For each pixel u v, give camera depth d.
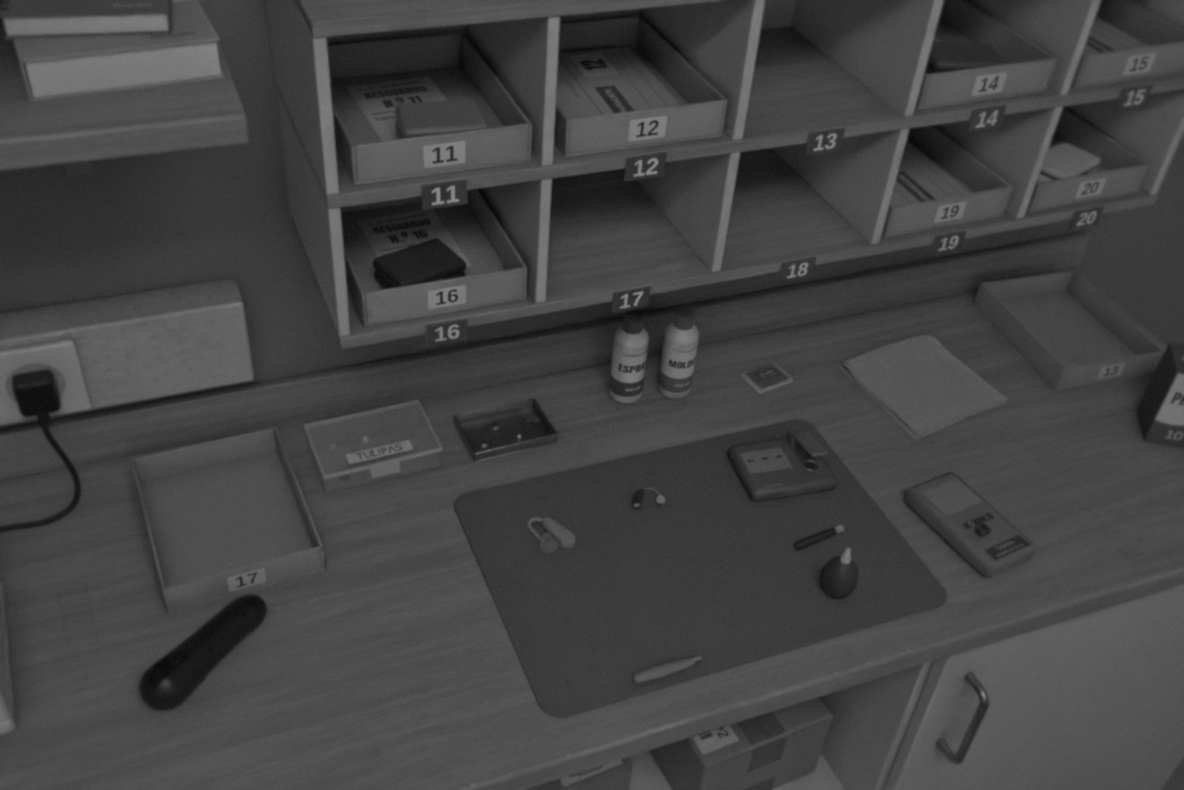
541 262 1.049
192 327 1.165
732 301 1.474
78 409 1.164
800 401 1.426
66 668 1.065
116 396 1.182
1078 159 1.304
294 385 1.300
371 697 1.061
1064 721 1.443
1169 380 1.363
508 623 1.132
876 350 1.494
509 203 1.092
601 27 1.147
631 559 1.206
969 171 1.285
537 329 1.400
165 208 1.131
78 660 1.072
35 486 1.235
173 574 1.152
